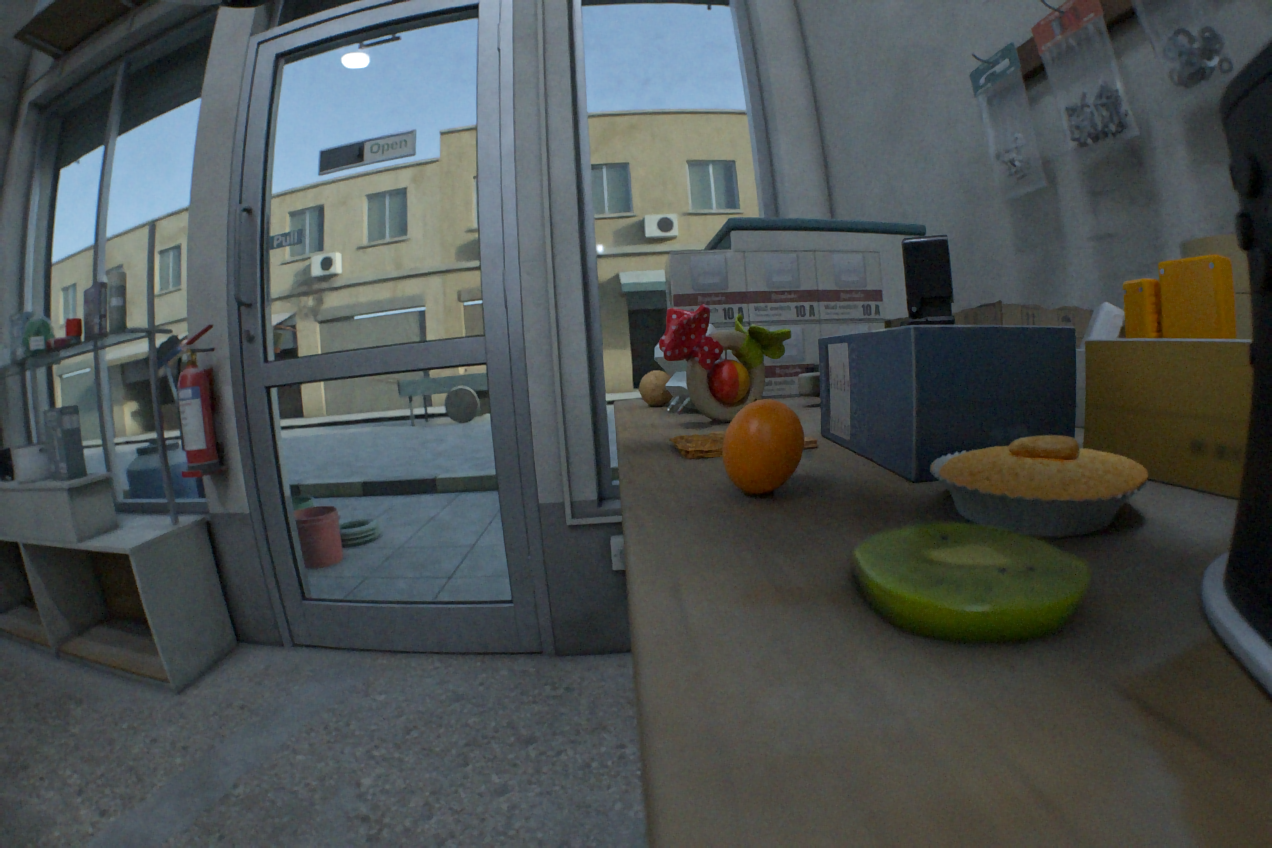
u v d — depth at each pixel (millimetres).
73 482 996
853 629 87
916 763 51
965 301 796
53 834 434
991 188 668
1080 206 490
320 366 1339
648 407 580
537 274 1312
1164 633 57
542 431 1361
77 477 1053
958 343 172
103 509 1124
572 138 1270
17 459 967
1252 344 51
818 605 99
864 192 1107
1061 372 169
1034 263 606
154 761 773
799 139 1281
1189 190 313
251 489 1362
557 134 1266
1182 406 120
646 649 89
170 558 1156
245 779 809
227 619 1370
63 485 971
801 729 62
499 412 1367
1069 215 514
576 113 1358
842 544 130
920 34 729
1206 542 80
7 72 956
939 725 57
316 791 823
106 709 896
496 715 1156
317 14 1181
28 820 425
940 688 65
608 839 761
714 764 58
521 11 1212
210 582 1321
